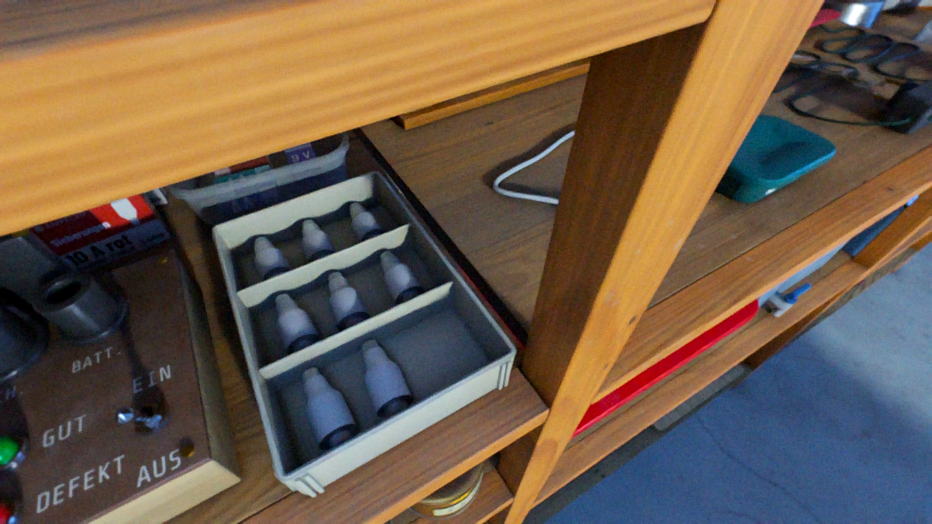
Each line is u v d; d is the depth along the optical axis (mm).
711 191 145
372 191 350
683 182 129
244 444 233
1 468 181
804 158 383
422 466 223
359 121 61
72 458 187
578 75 592
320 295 297
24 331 218
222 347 276
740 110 117
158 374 213
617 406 488
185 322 234
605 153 127
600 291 158
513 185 431
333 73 55
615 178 127
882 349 1256
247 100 52
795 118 499
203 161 54
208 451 187
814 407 1147
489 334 248
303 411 241
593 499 1015
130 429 195
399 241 312
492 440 231
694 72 95
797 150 391
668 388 645
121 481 180
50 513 172
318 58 53
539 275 350
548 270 184
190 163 53
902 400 1152
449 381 250
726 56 96
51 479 181
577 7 67
